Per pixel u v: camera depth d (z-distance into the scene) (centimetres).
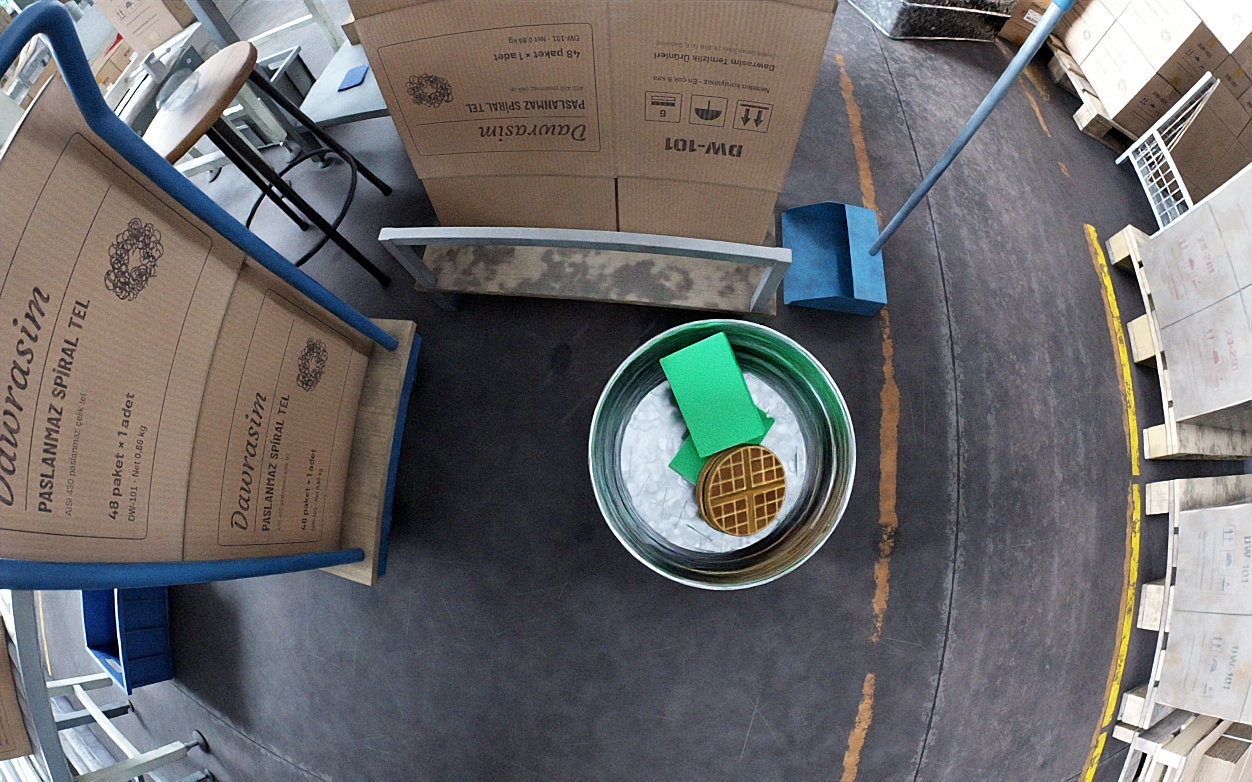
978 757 70.5
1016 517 86.1
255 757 67.0
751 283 86.4
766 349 85.6
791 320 97.5
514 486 88.6
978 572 83.2
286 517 52.5
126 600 59.9
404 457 89.7
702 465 85.8
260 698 72.6
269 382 48.9
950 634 79.9
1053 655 76.2
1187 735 40.2
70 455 17.8
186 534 33.2
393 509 85.1
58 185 12.9
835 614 82.2
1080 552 82.8
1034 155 115.6
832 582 83.9
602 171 74.3
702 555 83.6
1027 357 96.1
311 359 57.8
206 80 43.3
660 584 84.1
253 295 44.0
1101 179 116.3
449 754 73.3
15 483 10.8
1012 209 108.1
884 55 124.1
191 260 32.3
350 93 93.3
